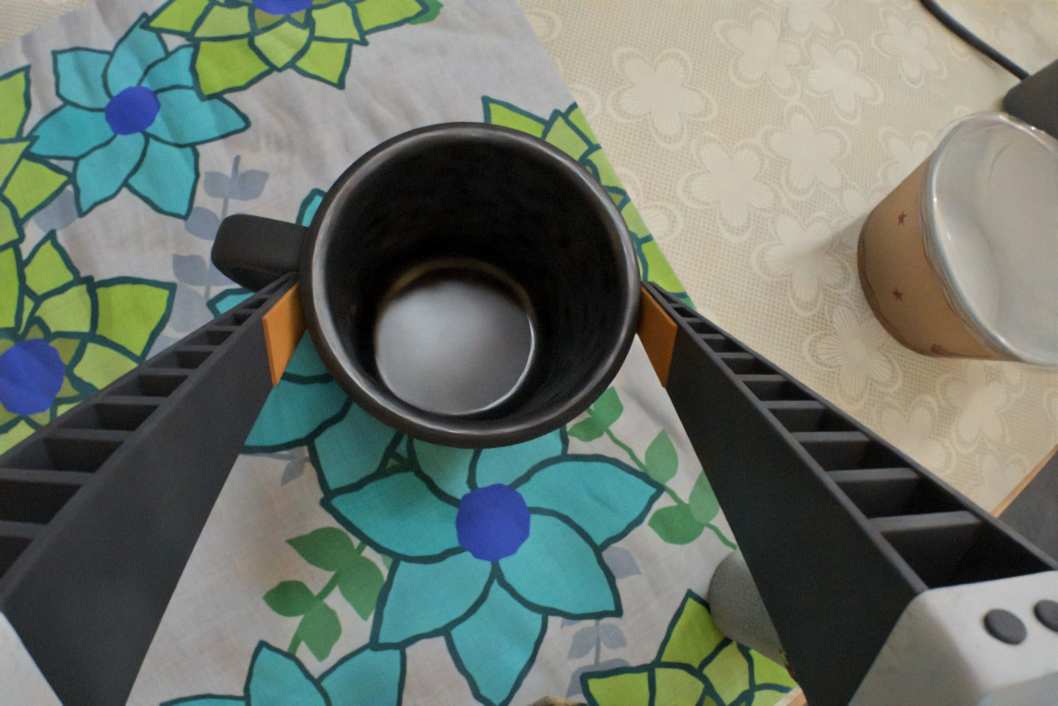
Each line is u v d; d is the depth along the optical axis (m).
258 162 0.232
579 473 0.236
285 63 0.242
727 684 0.233
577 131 0.265
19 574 0.050
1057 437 0.298
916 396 0.280
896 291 0.259
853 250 0.287
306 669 0.201
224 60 0.236
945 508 0.074
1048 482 1.529
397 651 0.209
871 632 0.063
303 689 0.200
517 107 0.261
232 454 0.106
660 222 0.267
